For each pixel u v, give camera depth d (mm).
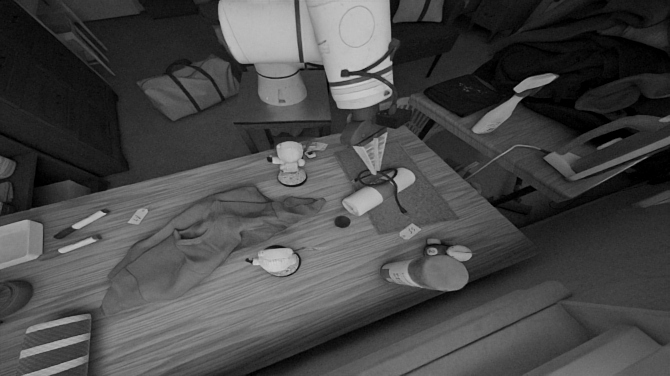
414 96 867
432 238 546
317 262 515
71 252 526
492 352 284
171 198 603
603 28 587
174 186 623
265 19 317
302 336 441
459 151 1664
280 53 359
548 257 557
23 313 461
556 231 871
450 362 279
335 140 715
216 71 1720
